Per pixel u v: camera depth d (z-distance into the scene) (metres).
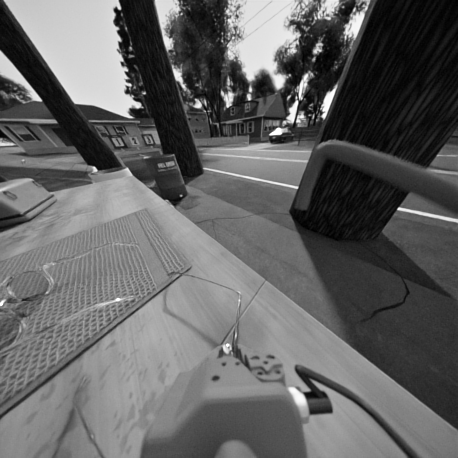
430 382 0.600
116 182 0.737
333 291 0.961
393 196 1.049
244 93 25.873
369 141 0.911
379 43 0.731
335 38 17.689
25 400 0.114
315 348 0.130
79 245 0.284
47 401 0.113
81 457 0.091
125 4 2.178
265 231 1.596
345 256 1.216
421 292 0.920
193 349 0.135
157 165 2.096
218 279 0.199
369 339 0.733
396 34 0.682
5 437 0.100
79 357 0.135
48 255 0.262
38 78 2.454
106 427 0.101
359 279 1.025
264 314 0.157
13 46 2.177
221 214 2.007
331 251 1.275
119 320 0.158
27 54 2.288
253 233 1.577
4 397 0.114
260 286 0.187
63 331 0.152
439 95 0.693
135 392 0.114
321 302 0.905
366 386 0.109
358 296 0.923
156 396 0.111
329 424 0.096
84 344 0.141
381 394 0.106
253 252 1.324
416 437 0.090
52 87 2.605
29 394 0.116
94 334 0.148
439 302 0.863
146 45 2.462
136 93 24.518
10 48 2.178
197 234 0.295
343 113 0.971
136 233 0.308
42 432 0.100
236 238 1.519
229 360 0.067
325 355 0.126
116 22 19.806
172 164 2.237
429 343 0.706
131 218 0.371
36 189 0.468
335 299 0.915
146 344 0.140
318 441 0.091
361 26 0.842
